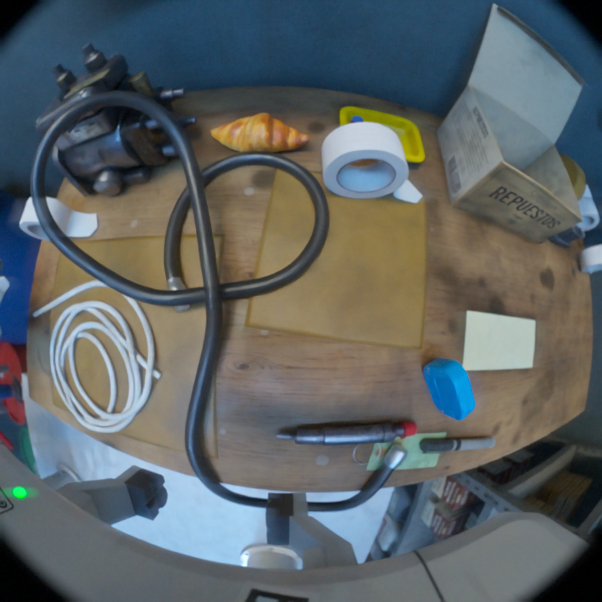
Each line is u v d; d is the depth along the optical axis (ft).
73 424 0.699
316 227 0.841
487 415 0.781
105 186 0.788
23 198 1.751
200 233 0.708
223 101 1.011
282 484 0.722
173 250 0.809
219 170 0.889
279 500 0.214
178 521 0.886
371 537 0.908
